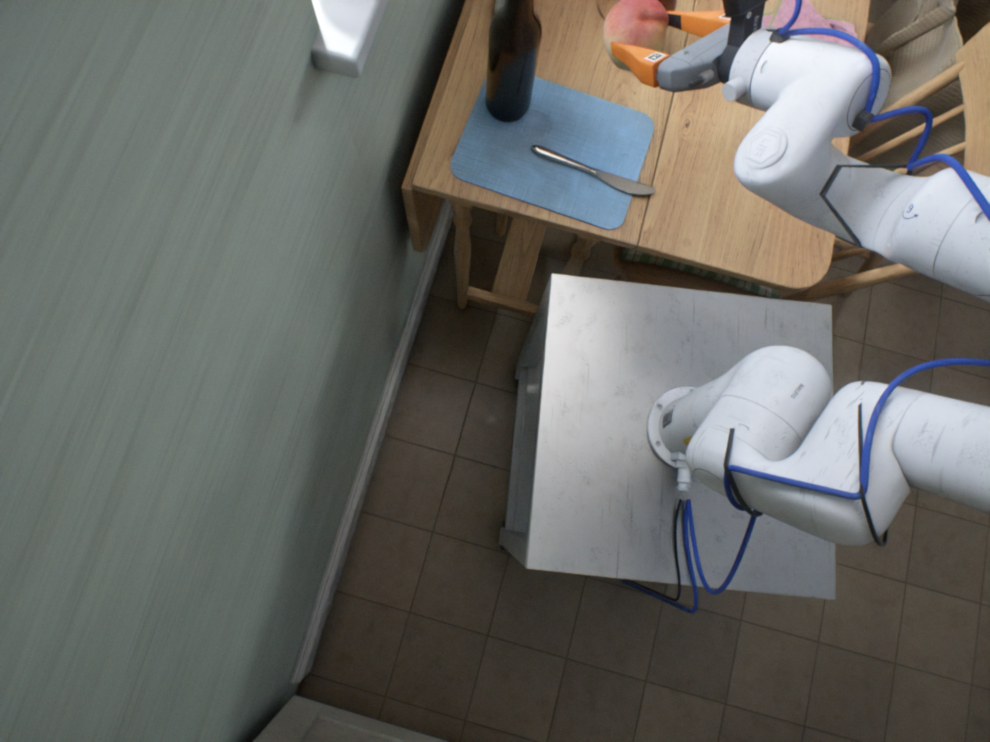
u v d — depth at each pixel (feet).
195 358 1.807
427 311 5.611
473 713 4.909
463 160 3.246
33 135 1.031
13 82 0.965
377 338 4.257
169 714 2.357
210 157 1.588
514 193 3.212
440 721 4.891
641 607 5.112
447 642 5.018
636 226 3.202
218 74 1.518
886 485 1.735
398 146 3.394
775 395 2.071
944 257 1.573
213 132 1.569
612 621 5.083
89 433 1.408
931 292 5.771
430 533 5.198
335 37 1.997
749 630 5.092
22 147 1.016
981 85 3.124
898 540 5.276
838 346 5.635
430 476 5.299
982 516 5.336
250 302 2.075
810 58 1.875
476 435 5.383
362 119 2.678
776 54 1.957
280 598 3.580
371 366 4.318
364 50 2.038
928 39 3.864
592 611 5.096
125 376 1.487
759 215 3.236
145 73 1.259
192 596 2.272
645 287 3.231
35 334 1.162
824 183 1.951
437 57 3.701
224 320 1.923
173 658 2.250
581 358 3.141
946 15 3.416
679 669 5.015
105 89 1.163
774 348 2.187
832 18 3.497
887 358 5.622
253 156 1.812
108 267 1.316
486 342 5.562
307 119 2.114
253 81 1.692
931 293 5.769
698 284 4.139
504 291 5.247
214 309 1.839
